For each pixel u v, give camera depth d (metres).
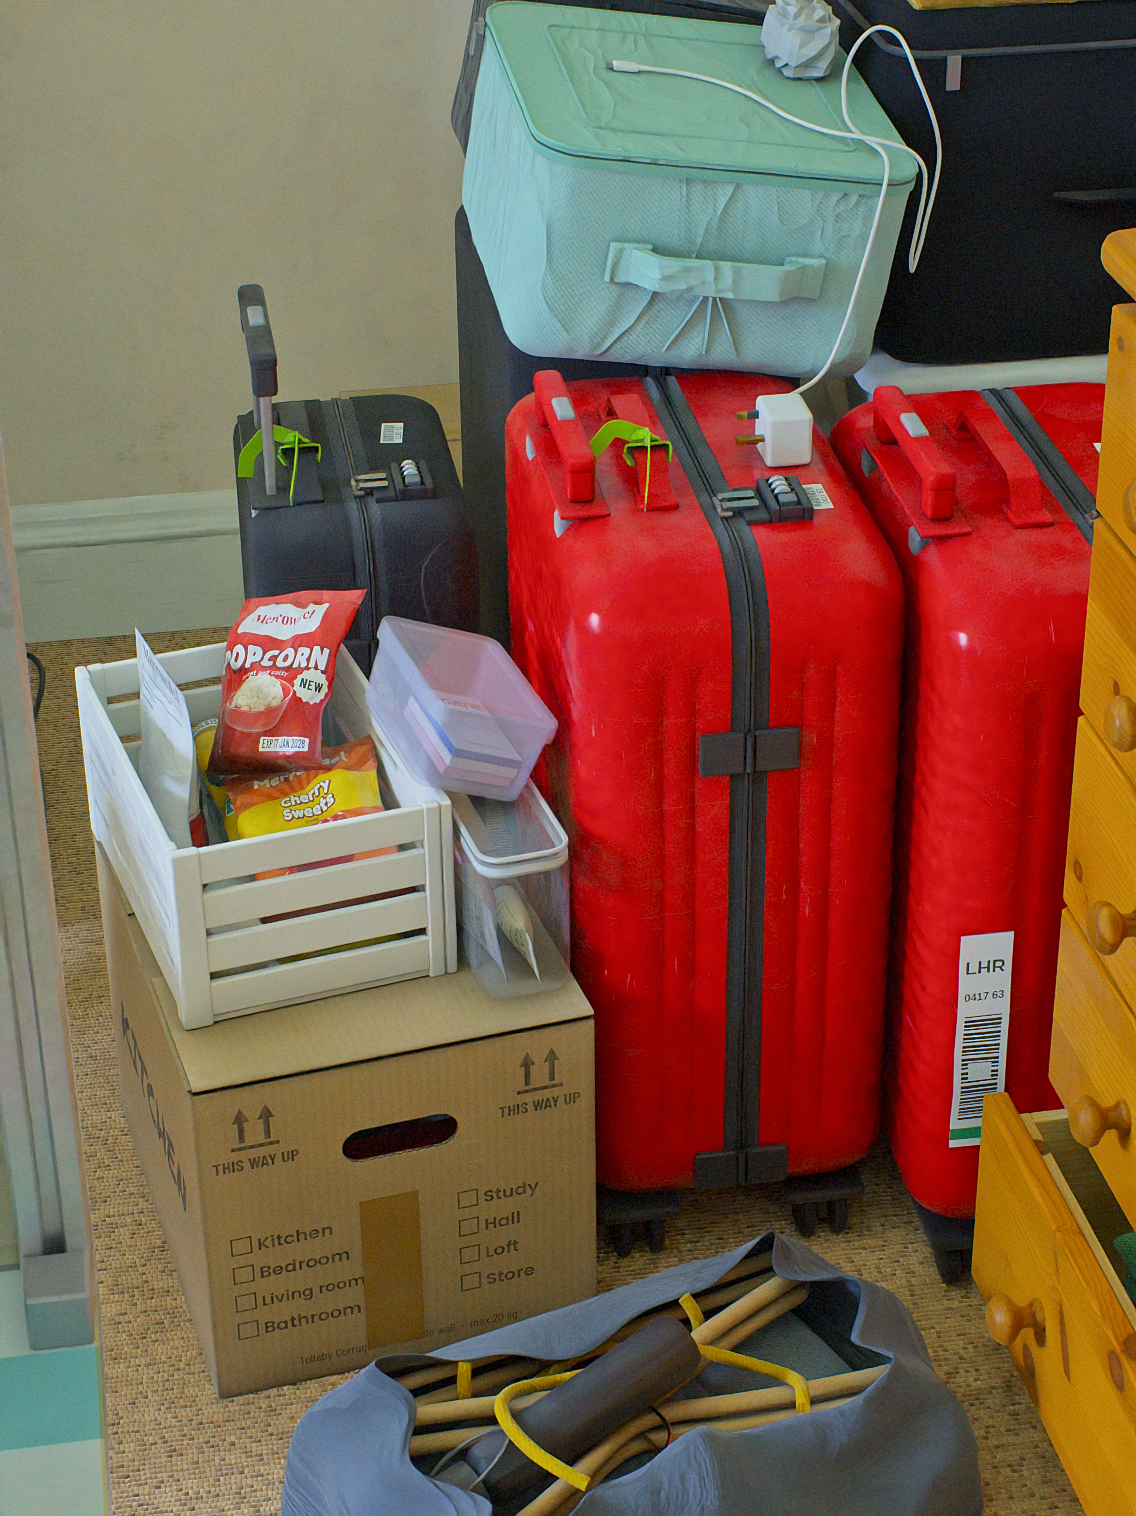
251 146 3.347
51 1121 1.219
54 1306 1.227
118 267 3.391
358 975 2.362
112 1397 2.422
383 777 2.476
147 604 3.579
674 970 2.389
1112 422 2.044
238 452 2.809
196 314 3.433
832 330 2.530
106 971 2.962
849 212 2.469
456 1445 2.222
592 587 2.254
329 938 2.335
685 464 2.402
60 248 3.370
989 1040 2.364
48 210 3.346
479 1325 2.465
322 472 2.710
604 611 2.243
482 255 2.610
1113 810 2.124
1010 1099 2.332
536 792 2.373
